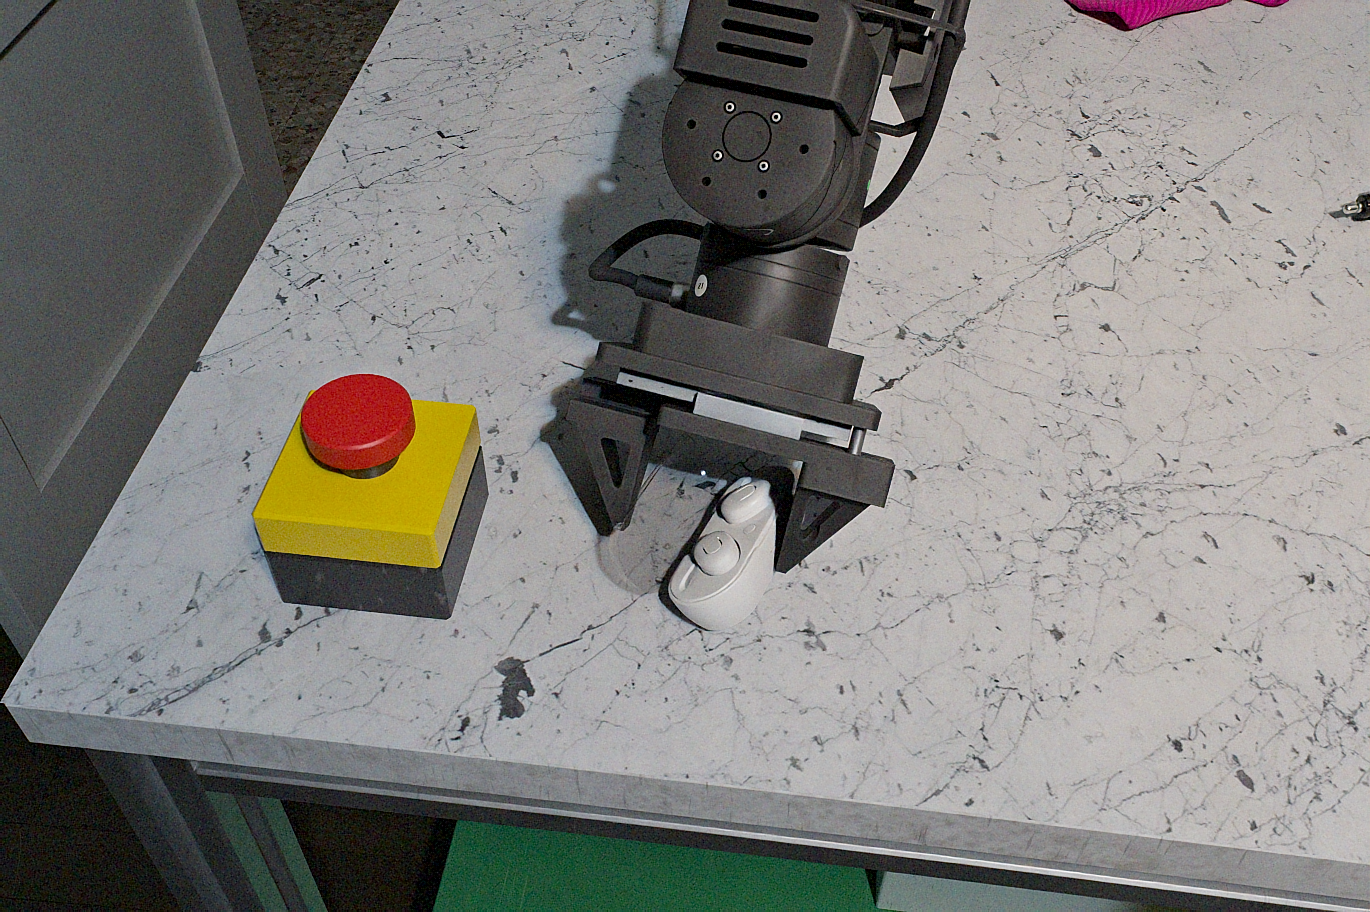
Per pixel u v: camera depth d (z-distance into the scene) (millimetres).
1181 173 723
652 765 467
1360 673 497
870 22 445
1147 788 463
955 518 548
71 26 1501
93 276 1594
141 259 1702
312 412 476
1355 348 624
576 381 604
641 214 693
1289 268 666
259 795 534
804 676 493
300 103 2446
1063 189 712
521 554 533
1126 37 825
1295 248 677
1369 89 783
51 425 1538
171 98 1739
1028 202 704
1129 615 515
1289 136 749
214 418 585
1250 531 545
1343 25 836
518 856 1168
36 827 1438
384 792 521
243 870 590
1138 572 529
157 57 1694
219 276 1898
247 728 476
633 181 714
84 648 499
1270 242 681
